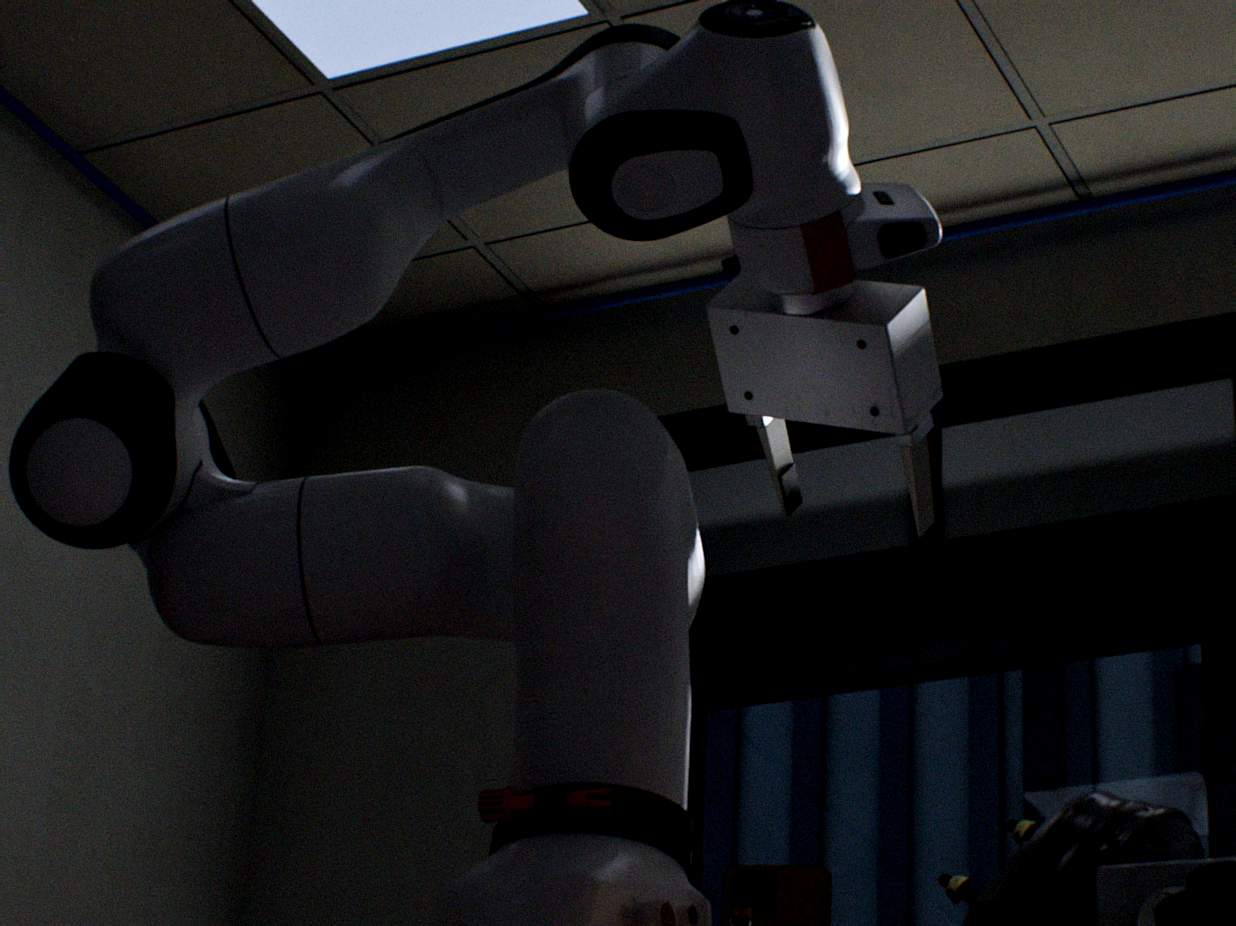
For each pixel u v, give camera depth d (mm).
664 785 1699
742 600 5443
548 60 5142
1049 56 5057
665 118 1733
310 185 1779
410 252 1833
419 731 5640
